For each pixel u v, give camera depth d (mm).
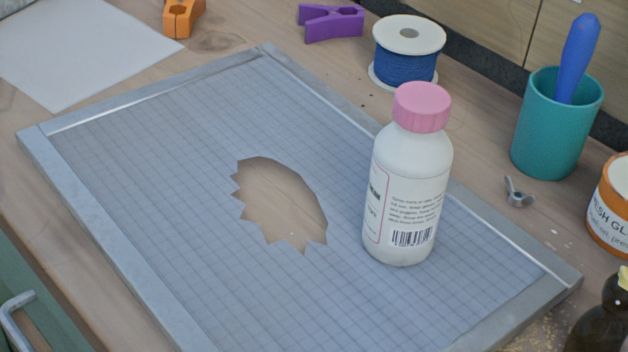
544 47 769
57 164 664
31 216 632
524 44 787
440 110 507
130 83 790
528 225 659
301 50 861
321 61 845
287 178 688
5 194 651
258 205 658
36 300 738
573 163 700
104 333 545
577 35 628
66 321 665
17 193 652
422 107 509
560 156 684
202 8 909
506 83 957
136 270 575
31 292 725
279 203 662
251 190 673
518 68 932
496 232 631
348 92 801
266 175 690
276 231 635
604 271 621
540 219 665
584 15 625
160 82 771
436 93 523
